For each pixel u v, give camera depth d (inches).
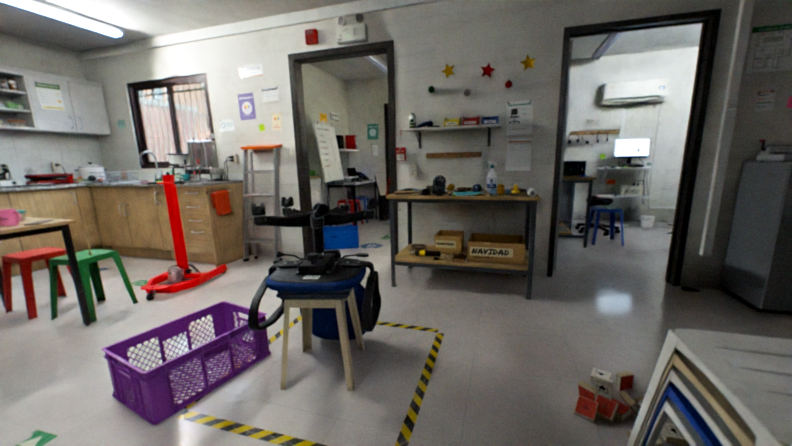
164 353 68.47
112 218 150.68
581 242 166.79
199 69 145.61
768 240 85.63
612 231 170.52
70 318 93.75
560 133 109.00
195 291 112.23
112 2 115.50
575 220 210.19
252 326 58.63
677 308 92.23
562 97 106.78
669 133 187.12
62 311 98.45
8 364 72.02
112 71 160.46
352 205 215.71
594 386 59.59
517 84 110.26
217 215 136.94
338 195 233.17
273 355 73.69
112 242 153.93
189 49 145.08
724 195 99.79
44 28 135.27
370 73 216.37
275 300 103.50
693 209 102.79
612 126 194.51
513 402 57.91
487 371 66.58
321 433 52.10
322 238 63.90
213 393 61.73
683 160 103.83
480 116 115.62
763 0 88.78
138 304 102.48
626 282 112.25
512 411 55.84
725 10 91.44
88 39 148.14
